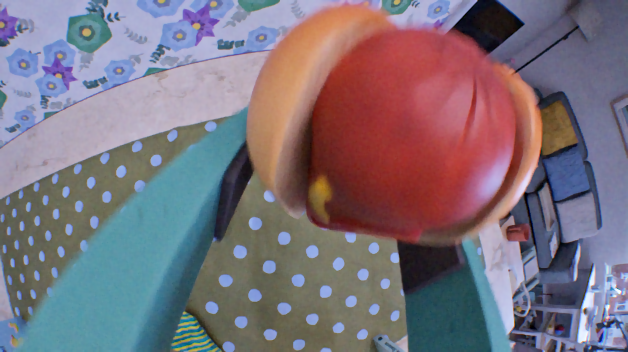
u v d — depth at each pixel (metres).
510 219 0.777
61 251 0.216
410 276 0.058
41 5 0.086
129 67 0.302
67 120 0.273
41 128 0.244
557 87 1.171
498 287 0.428
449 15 0.430
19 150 0.210
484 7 0.664
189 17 0.275
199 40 0.332
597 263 0.857
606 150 0.795
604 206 0.844
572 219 0.998
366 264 0.359
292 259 0.332
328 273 0.340
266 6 0.316
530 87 1.176
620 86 0.515
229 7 0.290
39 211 0.212
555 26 0.943
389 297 0.352
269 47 0.422
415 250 0.061
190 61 0.371
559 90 1.160
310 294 0.323
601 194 0.879
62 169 0.251
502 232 0.738
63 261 0.212
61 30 0.145
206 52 0.367
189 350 0.232
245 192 0.343
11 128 0.181
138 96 0.333
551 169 1.161
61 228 0.227
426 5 0.389
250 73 0.405
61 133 0.263
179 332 0.240
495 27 0.794
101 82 0.289
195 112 0.356
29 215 0.198
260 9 0.318
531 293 1.118
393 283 0.362
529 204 1.167
